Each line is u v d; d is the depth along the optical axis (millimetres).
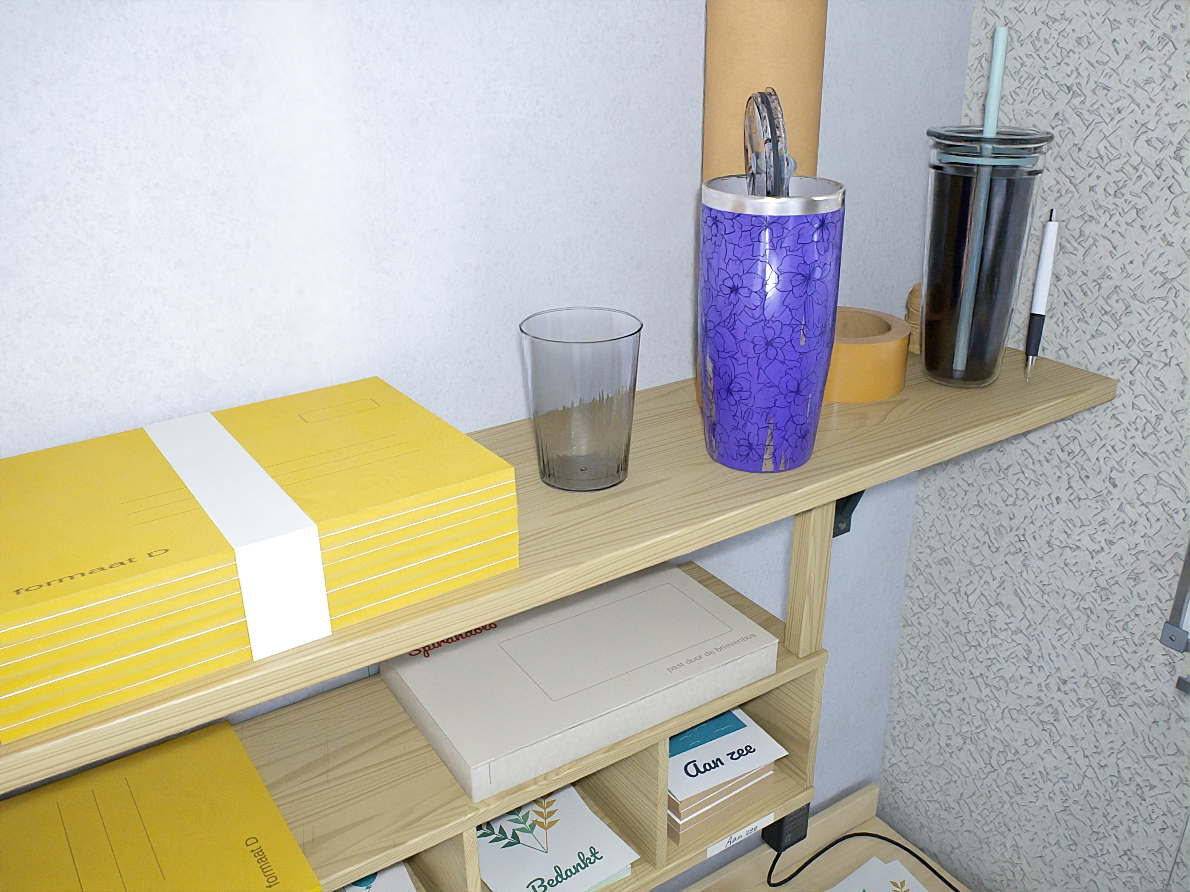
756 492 660
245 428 604
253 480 537
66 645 440
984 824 1125
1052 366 881
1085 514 933
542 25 686
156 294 604
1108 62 819
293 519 496
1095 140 844
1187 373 824
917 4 871
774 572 1012
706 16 756
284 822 625
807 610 776
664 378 849
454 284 713
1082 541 942
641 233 788
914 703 1176
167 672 472
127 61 555
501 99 687
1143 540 890
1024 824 1076
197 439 588
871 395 804
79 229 569
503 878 745
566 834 785
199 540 478
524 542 602
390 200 667
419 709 706
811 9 666
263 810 634
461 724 678
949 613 1101
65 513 504
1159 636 897
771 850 1133
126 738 458
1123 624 925
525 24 679
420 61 647
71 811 632
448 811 646
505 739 664
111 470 551
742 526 643
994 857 1123
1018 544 1004
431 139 669
